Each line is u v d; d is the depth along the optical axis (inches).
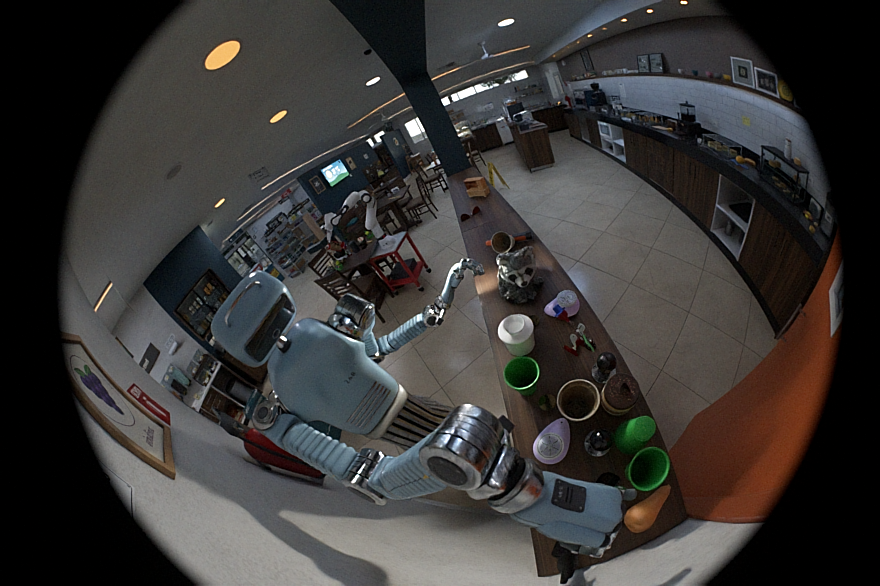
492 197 58.63
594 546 3.73
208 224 115.14
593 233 90.52
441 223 162.29
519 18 61.38
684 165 57.56
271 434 13.77
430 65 114.05
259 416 14.67
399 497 9.77
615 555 6.22
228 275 116.89
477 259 41.20
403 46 33.81
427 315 31.98
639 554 4.68
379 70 84.91
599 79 118.62
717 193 42.93
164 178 29.21
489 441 7.01
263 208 330.42
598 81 122.09
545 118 239.96
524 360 20.33
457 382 69.83
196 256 93.61
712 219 50.36
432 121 78.39
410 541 15.43
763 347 22.94
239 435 21.18
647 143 79.55
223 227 174.16
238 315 12.25
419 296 110.73
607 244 82.43
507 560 11.59
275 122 70.51
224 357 95.85
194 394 69.72
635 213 86.71
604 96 119.61
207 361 90.72
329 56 46.30
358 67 68.52
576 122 172.19
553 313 25.30
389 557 10.46
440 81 185.89
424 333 91.64
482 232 47.34
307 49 34.92
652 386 41.81
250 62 23.70
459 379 70.35
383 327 105.29
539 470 6.66
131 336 40.98
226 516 5.27
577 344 22.24
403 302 112.74
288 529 8.95
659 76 54.06
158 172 24.43
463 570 9.66
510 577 8.06
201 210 82.07
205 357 84.83
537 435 17.75
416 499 42.49
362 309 22.75
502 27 72.36
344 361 20.19
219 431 26.22
